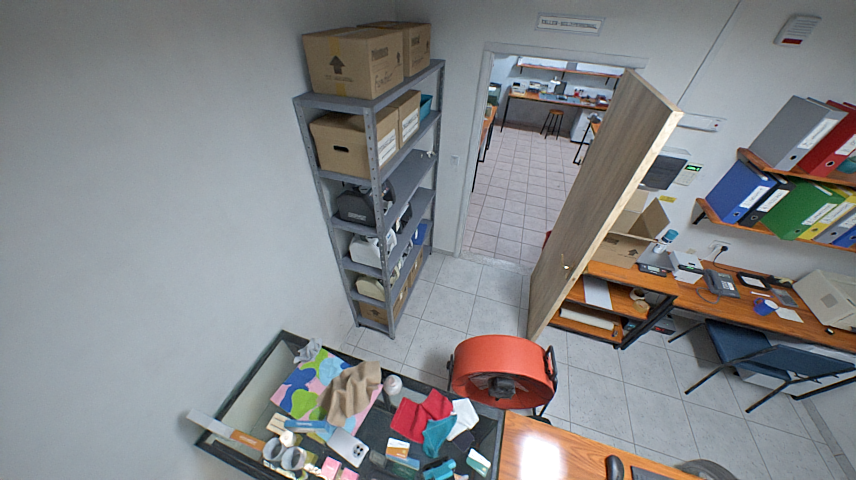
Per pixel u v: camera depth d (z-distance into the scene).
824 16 1.247
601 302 2.150
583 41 1.605
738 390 2.179
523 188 4.329
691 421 2.008
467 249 3.285
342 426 1.129
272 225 1.246
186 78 0.777
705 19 1.385
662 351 2.412
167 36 0.709
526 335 2.494
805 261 1.979
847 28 1.246
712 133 1.683
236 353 1.215
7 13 0.476
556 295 1.908
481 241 3.395
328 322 1.992
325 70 1.133
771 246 1.993
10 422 0.598
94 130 0.623
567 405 2.074
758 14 1.313
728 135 1.662
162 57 0.711
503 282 2.937
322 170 1.400
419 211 2.370
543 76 5.635
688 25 1.419
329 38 1.043
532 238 3.469
